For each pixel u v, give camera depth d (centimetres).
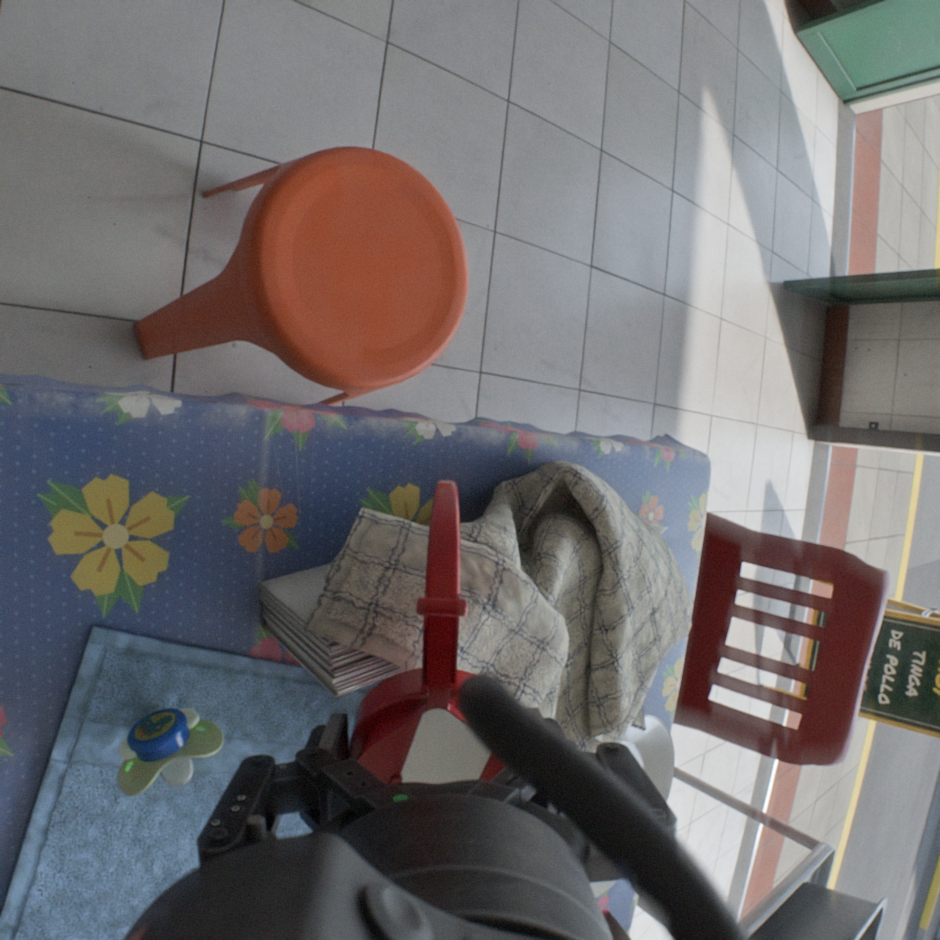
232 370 105.4
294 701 38.7
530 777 6.2
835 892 98.9
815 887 101.0
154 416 32.0
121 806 32.4
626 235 163.6
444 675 21.7
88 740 31.0
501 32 130.2
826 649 101.1
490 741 6.6
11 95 78.2
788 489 242.7
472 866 11.0
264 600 36.3
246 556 36.2
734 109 191.4
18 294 83.2
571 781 5.9
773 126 208.1
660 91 166.4
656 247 172.1
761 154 204.2
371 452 40.6
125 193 90.3
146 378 96.6
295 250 65.4
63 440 29.3
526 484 47.5
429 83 121.0
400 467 42.1
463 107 126.9
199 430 33.6
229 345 104.5
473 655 32.3
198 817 35.3
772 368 222.6
